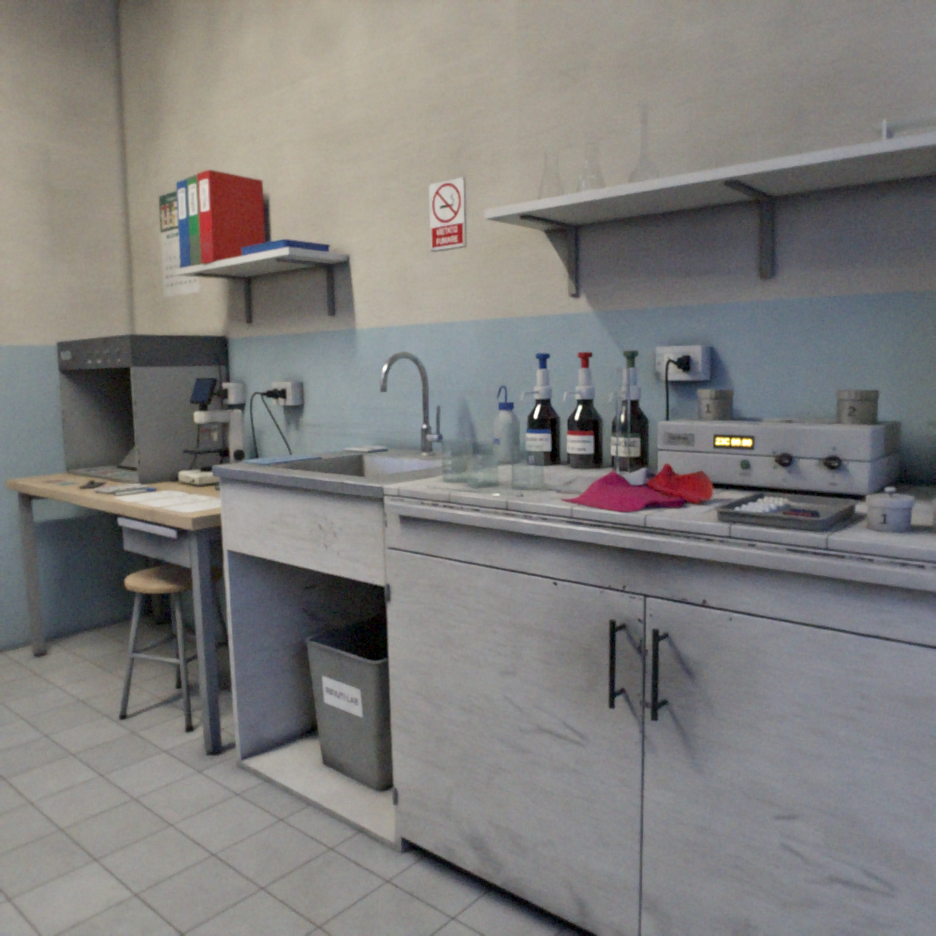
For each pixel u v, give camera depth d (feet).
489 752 5.399
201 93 10.371
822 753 3.927
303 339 9.480
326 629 8.369
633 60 6.391
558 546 4.855
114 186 11.763
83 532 11.743
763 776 4.142
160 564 12.045
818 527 3.909
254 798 7.064
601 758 4.804
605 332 6.824
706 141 6.073
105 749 8.018
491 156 7.415
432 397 8.213
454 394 8.013
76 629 11.740
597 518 4.653
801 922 4.077
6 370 10.786
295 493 6.616
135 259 11.906
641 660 4.556
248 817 6.755
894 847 3.740
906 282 5.281
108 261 11.775
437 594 5.567
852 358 5.556
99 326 11.738
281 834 6.496
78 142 11.311
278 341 9.800
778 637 4.020
